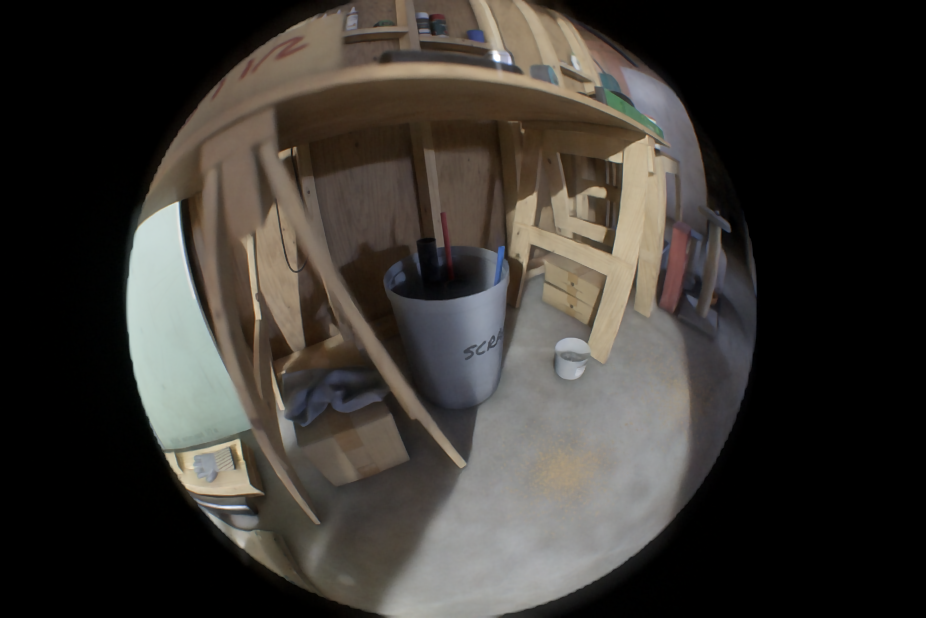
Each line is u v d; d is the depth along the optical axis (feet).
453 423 2.463
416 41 2.099
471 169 3.585
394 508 1.757
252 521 1.335
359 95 0.869
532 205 3.326
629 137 1.916
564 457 1.962
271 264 2.793
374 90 0.841
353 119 1.515
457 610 0.749
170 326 1.651
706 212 2.094
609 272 2.575
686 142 4.908
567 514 1.487
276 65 0.492
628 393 2.347
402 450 2.056
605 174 4.712
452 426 2.435
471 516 1.655
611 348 2.948
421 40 2.110
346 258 3.256
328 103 0.855
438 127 3.102
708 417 1.571
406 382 1.474
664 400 2.103
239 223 0.701
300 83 0.553
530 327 3.506
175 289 1.631
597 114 1.437
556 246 3.153
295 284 3.040
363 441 1.816
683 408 1.898
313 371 2.136
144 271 1.242
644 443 1.795
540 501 1.662
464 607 0.790
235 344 0.915
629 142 1.955
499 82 0.880
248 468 1.740
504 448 2.163
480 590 0.990
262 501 1.617
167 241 1.433
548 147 3.026
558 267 3.517
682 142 5.135
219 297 0.769
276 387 2.538
